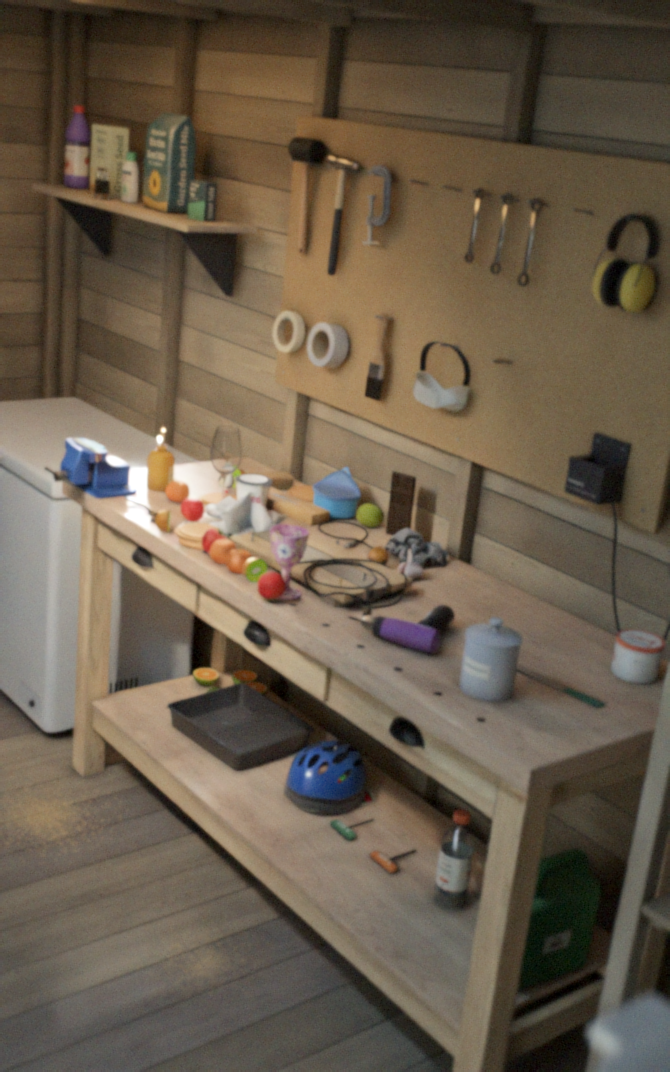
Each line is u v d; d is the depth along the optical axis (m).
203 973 2.999
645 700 2.530
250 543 3.053
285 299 3.622
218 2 3.033
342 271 3.405
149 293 4.345
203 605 3.122
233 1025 2.843
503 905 2.379
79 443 3.401
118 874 3.334
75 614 3.831
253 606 2.842
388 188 3.164
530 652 2.698
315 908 2.922
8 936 3.055
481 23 2.722
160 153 3.790
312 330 3.444
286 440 3.738
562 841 3.119
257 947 3.109
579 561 2.959
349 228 3.359
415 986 2.651
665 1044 0.790
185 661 4.148
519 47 2.842
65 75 4.507
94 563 3.557
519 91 2.858
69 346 4.800
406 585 2.905
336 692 2.730
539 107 2.881
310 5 3.186
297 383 3.628
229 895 3.296
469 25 2.737
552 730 2.366
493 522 3.167
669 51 2.592
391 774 3.623
